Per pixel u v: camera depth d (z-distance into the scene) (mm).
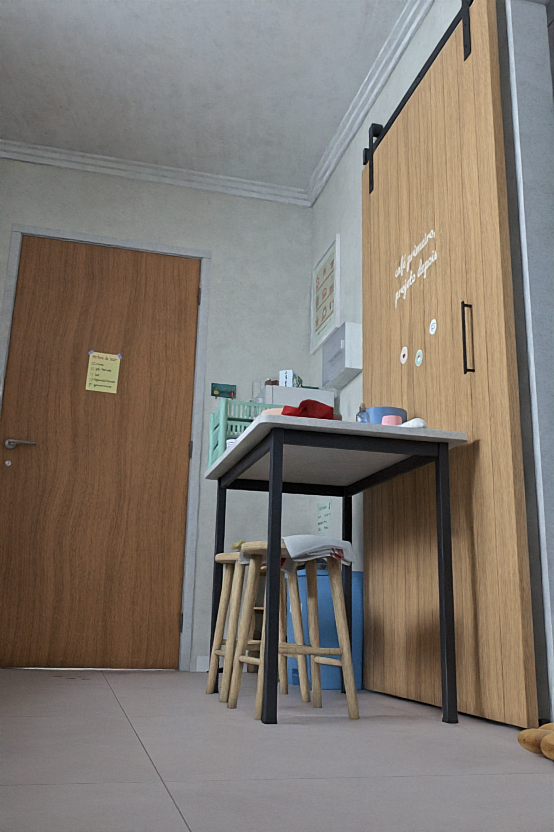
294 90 3503
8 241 3861
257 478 2764
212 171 4155
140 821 931
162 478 3761
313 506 3810
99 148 3978
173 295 4013
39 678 2951
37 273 3859
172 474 3779
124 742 1511
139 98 3586
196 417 3870
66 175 4028
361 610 2893
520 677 1830
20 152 3956
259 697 1911
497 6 2396
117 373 3834
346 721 1925
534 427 1990
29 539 3537
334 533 3461
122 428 3773
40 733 1595
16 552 3509
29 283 3836
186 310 4011
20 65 3392
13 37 3228
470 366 2212
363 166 3529
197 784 1148
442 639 2008
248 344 4051
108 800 1033
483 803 1076
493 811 1031
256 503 3849
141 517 3689
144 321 3938
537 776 1282
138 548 3650
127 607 3571
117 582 3588
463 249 2321
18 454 3618
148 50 3280
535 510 1951
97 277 3933
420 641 2366
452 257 2389
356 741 1606
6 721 1757
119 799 1040
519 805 1070
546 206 2159
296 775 1235
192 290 4047
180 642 3592
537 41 2307
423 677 2324
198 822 934
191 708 2110
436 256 2503
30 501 3579
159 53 3296
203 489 3798
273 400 3456
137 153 4012
